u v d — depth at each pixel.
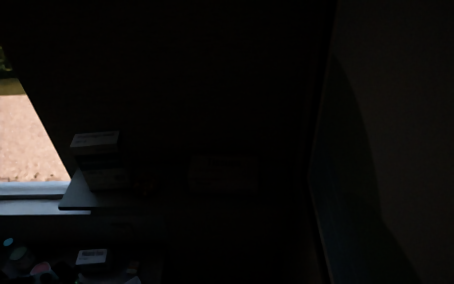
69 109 1.029
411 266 0.357
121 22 0.841
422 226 0.334
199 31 0.851
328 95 0.671
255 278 1.728
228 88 0.962
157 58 0.905
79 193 1.076
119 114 1.036
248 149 1.119
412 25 0.345
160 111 1.024
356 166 0.519
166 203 1.024
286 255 1.436
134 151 1.141
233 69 0.921
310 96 0.894
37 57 0.913
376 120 0.440
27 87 0.979
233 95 0.978
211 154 1.072
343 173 0.585
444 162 0.296
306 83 0.942
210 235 1.471
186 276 1.736
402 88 0.369
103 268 1.409
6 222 1.448
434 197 0.312
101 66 0.926
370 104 0.459
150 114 1.033
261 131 1.065
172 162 1.163
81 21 0.842
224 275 1.716
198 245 1.529
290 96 0.974
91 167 1.001
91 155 0.969
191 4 0.806
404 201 0.369
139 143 1.116
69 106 1.021
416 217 0.345
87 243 1.542
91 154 0.967
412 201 0.352
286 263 1.441
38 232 1.493
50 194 1.415
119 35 0.864
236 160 1.044
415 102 0.342
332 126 0.648
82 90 0.981
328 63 0.667
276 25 0.835
